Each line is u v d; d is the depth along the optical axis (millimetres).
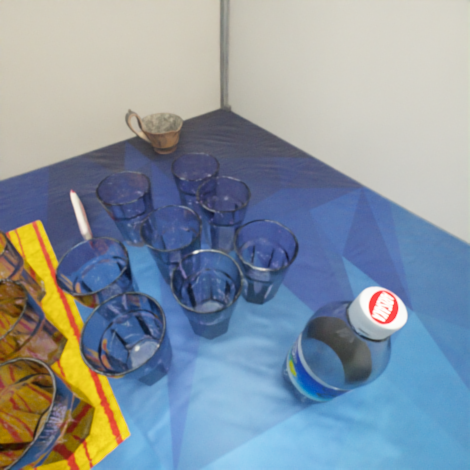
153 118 693
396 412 319
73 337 370
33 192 586
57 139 636
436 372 350
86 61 580
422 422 313
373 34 468
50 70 551
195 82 777
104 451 288
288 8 567
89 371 341
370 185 608
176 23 648
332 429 307
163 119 702
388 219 544
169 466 283
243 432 304
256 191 598
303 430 306
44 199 571
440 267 464
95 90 624
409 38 432
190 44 700
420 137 484
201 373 345
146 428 305
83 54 569
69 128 638
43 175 629
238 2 660
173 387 333
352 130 580
